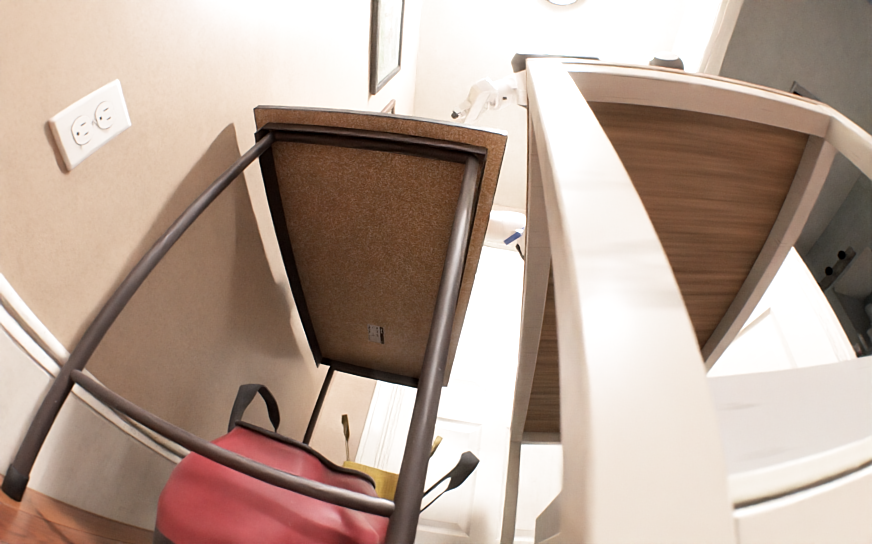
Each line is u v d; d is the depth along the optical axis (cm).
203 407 60.3
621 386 7.9
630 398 7.7
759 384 19.2
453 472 40.2
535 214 43.2
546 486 138.8
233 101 55.1
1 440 15.0
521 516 128.5
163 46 34.3
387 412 148.7
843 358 55.7
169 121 40.9
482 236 73.2
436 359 31.3
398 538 20.2
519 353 66.6
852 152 21.9
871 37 96.7
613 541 5.3
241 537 20.9
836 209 199.0
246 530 21.6
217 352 65.0
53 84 19.7
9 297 18.5
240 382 75.5
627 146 38.1
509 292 220.3
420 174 65.1
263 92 63.8
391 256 80.9
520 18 175.4
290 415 109.2
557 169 15.7
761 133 31.9
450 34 188.6
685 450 6.4
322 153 64.4
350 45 100.3
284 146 64.1
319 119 59.4
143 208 40.0
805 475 5.9
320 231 78.7
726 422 18.1
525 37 183.1
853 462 5.4
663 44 166.1
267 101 66.4
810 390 17.4
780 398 17.9
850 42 109.4
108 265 34.7
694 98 29.2
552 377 75.6
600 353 8.7
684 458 6.3
